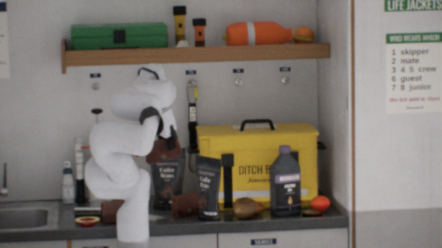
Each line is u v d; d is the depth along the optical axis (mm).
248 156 4452
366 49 4219
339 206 4441
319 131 4767
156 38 4497
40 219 4579
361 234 4310
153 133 3682
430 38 4235
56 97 4666
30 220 4580
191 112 4679
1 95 4645
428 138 4285
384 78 4240
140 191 3911
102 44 4480
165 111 4110
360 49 4217
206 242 4259
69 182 4628
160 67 4051
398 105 4257
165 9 4660
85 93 4675
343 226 4286
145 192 3926
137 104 3714
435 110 4273
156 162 4497
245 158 4453
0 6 4598
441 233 4338
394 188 4298
